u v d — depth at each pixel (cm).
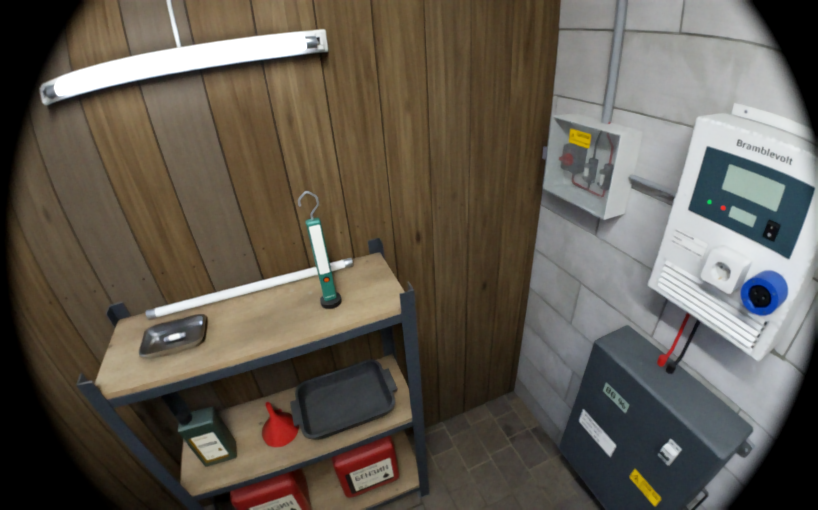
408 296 90.4
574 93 106.3
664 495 84.6
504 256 140.8
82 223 79.0
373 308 92.4
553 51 107.7
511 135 116.1
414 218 116.2
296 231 102.8
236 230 95.8
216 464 103.1
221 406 121.0
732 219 62.1
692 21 68.0
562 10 101.0
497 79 105.0
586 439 114.1
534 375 168.4
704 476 71.8
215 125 82.7
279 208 97.8
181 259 93.3
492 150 115.9
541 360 159.7
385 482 140.3
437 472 156.8
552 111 117.2
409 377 105.2
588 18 93.5
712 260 64.3
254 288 100.0
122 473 117.7
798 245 51.2
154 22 67.7
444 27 92.3
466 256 132.9
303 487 131.0
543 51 106.4
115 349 82.4
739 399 76.4
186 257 93.6
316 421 116.0
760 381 70.6
